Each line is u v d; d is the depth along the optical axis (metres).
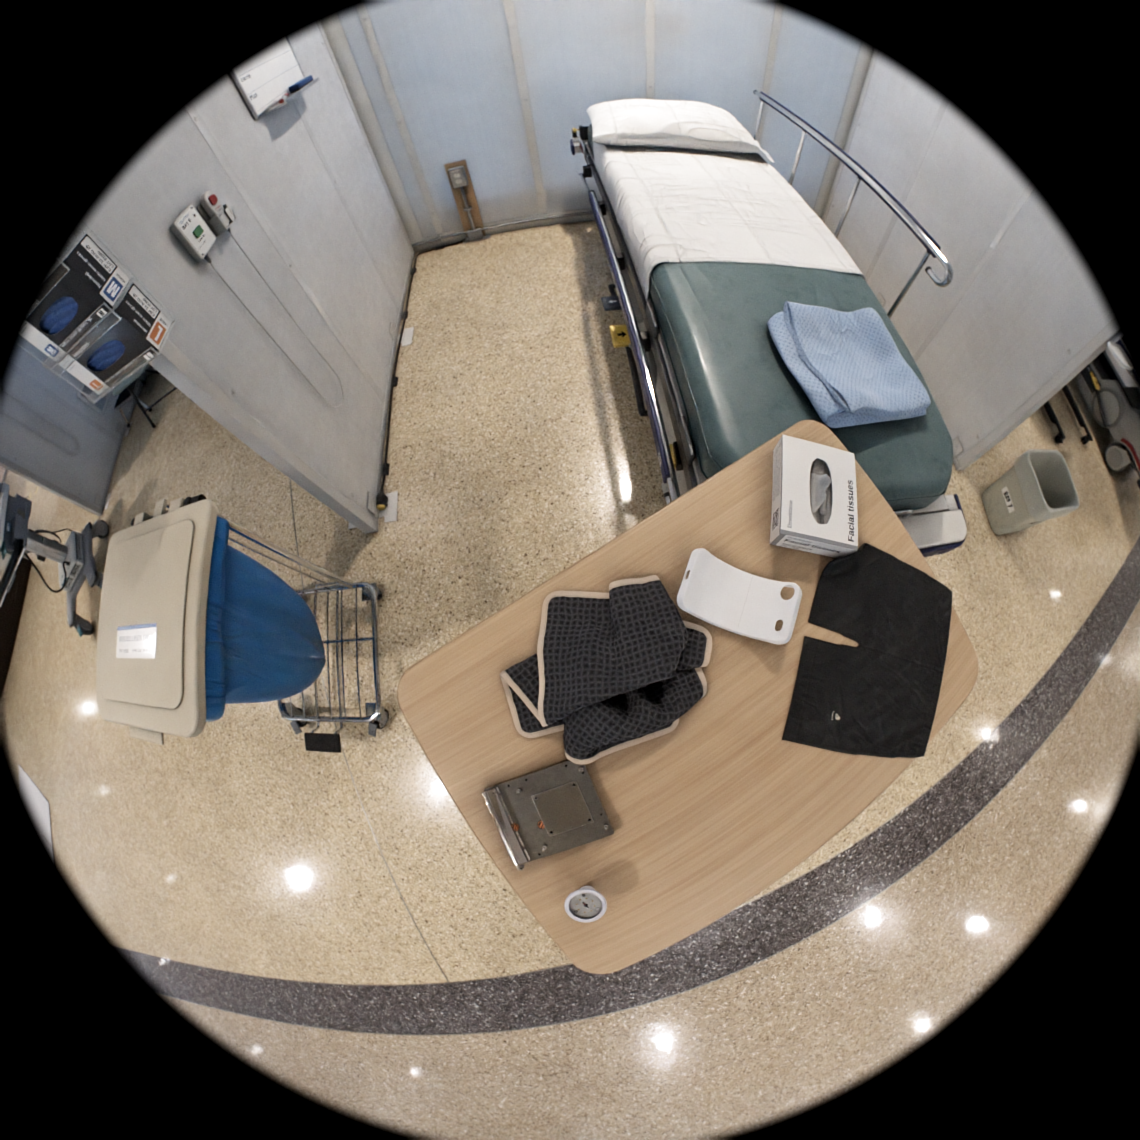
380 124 1.242
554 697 0.527
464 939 1.173
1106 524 1.307
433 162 1.543
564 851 0.494
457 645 0.578
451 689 0.563
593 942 0.451
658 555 0.589
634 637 0.527
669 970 1.088
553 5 0.776
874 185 0.730
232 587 0.783
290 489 1.708
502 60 1.034
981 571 1.362
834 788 0.482
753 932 1.103
